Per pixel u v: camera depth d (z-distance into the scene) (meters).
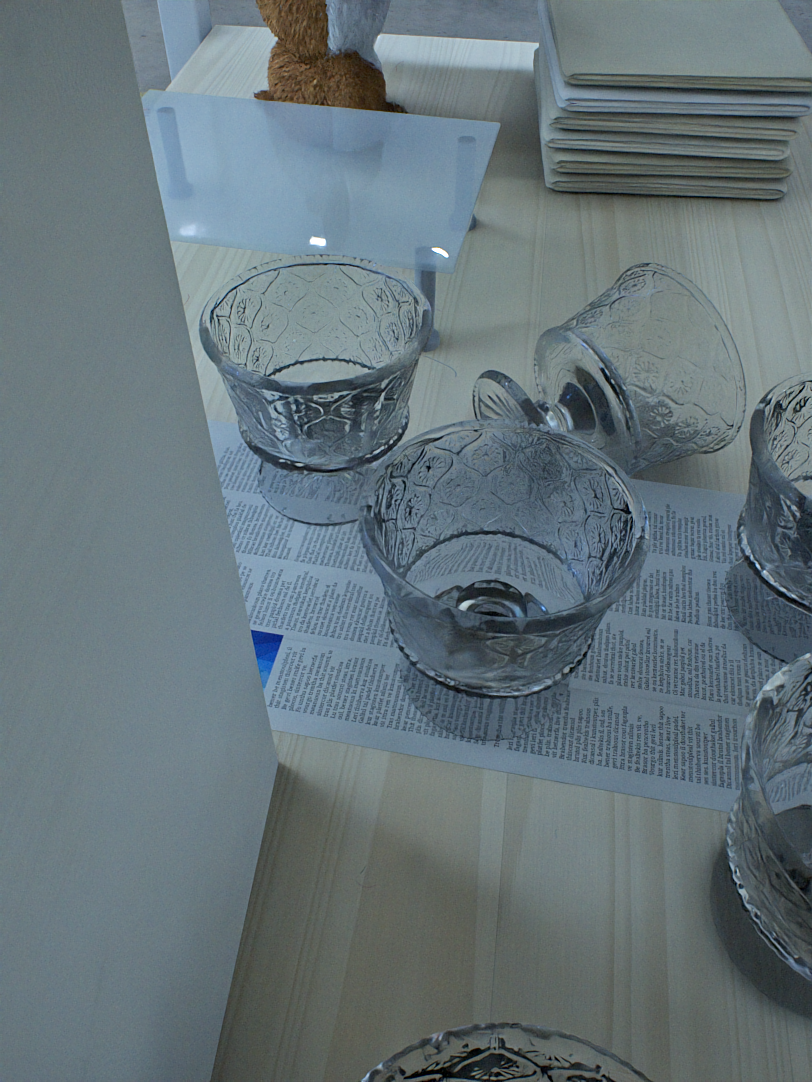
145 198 0.198
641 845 0.384
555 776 0.405
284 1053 0.331
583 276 0.673
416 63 0.936
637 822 0.391
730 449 0.548
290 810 0.394
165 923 0.255
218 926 0.318
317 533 0.501
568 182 0.747
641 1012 0.341
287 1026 0.337
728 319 0.638
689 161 0.729
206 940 0.303
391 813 0.393
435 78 0.911
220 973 0.327
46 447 0.161
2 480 0.147
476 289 0.660
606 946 0.357
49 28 0.150
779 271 0.679
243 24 1.787
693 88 0.687
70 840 0.185
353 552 0.492
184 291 0.657
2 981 0.160
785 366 0.603
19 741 0.160
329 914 0.364
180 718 0.254
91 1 0.164
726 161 0.728
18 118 0.142
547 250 0.696
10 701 0.155
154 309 0.209
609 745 0.415
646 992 0.345
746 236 0.712
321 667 0.442
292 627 0.458
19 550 0.154
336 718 0.424
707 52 0.694
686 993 0.345
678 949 0.356
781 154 0.716
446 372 0.596
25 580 0.157
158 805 0.241
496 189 0.759
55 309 0.160
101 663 0.194
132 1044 0.234
